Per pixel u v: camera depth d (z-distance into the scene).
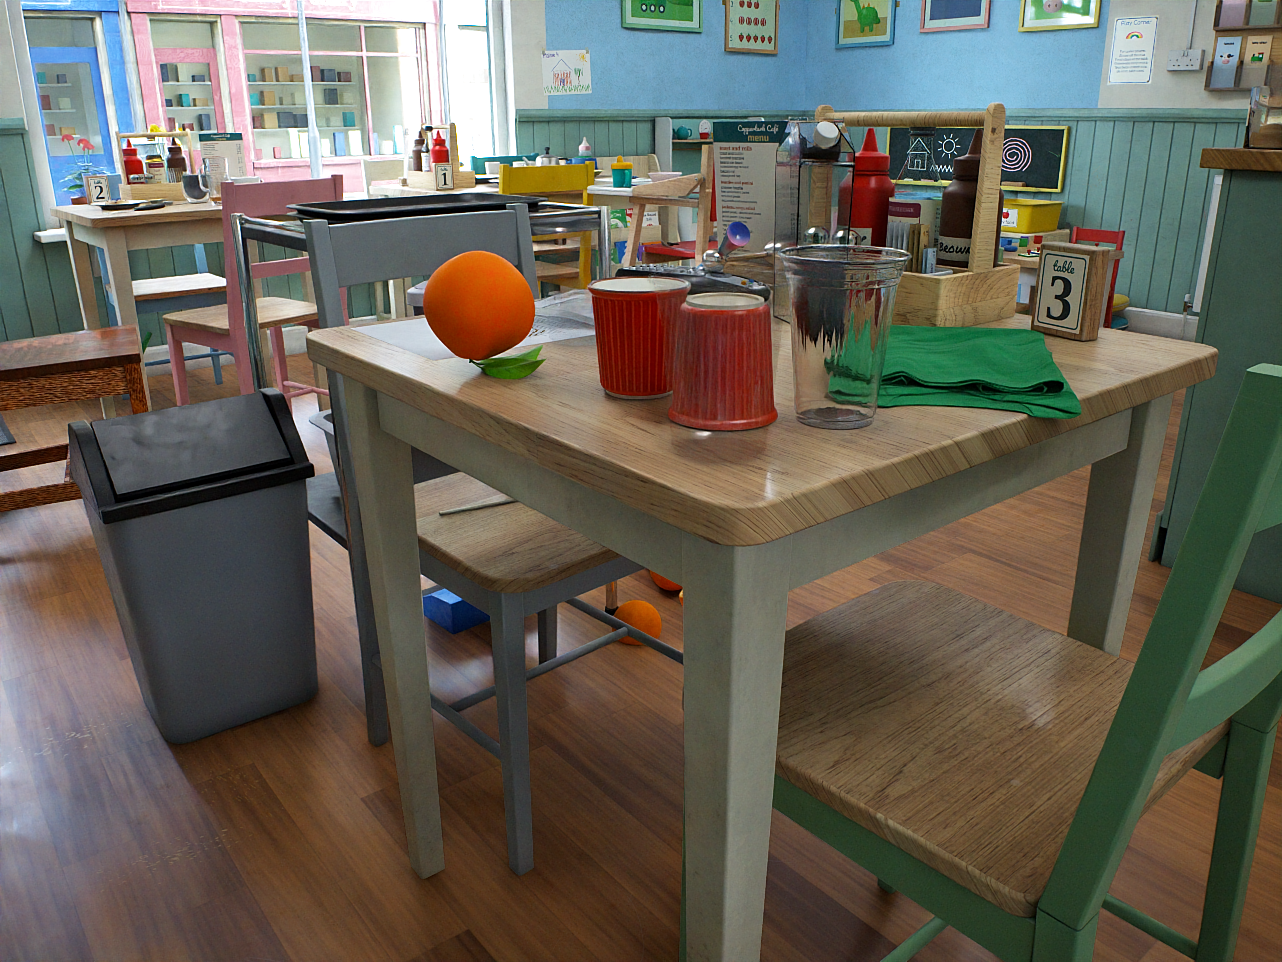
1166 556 2.202
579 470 0.685
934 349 0.936
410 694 1.206
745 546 0.585
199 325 2.728
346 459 1.408
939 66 5.194
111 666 1.838
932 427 0.717
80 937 1.206
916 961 1.170
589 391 0.822
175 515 1.466
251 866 1.333
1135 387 0.854
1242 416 0.491
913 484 0.671
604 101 5.074
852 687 0.929
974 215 1.032
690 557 0.662
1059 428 0.783
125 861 1.338
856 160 1.168
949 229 1.084
